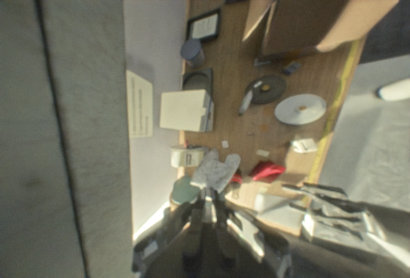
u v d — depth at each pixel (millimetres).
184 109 337
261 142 423
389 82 317
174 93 344
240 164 470
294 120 352
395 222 137
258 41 380
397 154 330
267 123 405
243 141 450
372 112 339
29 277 52
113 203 88
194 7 454
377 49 733
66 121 57
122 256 104
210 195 140
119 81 79
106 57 69
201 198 123
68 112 57
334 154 389
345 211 172
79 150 64
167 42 393
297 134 372
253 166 448
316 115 329
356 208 166
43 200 53
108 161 80
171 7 387
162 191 505
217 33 407
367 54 754
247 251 61
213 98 477
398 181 337
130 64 278
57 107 54
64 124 57
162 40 369
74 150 62
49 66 50
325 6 198
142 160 363
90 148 68
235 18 399
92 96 66
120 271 104
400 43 693
